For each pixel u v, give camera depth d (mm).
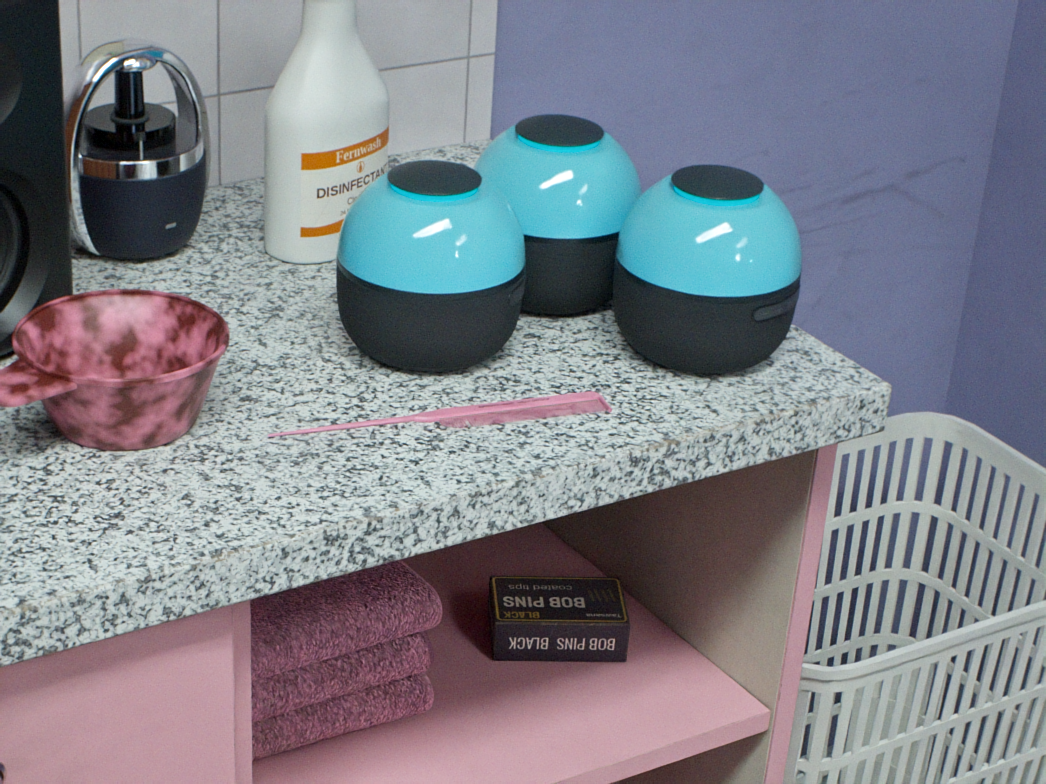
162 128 1466
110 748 1244
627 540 1692
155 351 1339
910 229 2061
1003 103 2031
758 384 1393
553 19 1722
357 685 1502
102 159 1450
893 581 2175
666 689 1601
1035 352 2088
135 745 1253
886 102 1958
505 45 1711
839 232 2013
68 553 1183
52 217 1349
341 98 1461
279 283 1489
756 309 1356
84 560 1178
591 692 1594
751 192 1348
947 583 2143
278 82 1464
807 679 1712
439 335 1346
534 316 1463
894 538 2292
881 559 2155
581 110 1784
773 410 1364
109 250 1493
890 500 2119
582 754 1530
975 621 2273
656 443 1320
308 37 1448
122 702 1231
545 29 1723
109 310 1332
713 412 1357
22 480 1248
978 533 2086
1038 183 2021
